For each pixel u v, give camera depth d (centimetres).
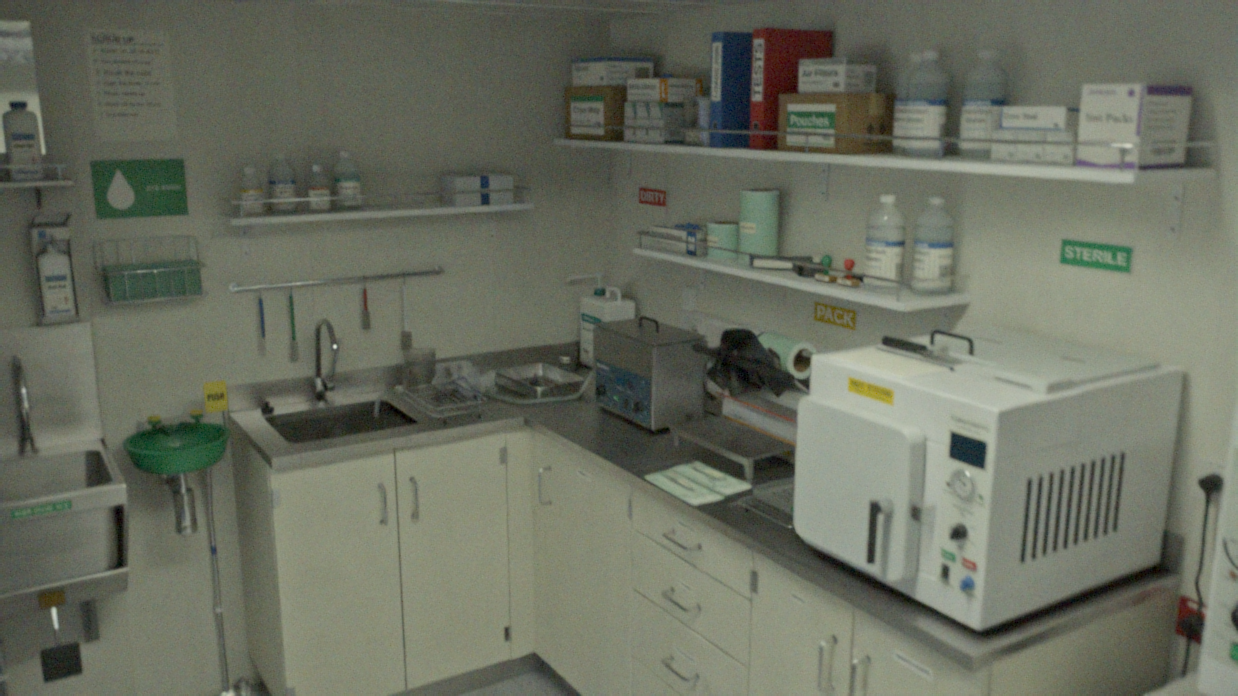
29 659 305.4
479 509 320.3
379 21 324.0
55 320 284.9
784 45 266.8
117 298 289.3
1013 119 211.0
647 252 323.1
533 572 335.4
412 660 317.9
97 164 290.1
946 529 188.7
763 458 280.5
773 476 266.9
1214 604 155.1
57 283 284.2
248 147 310.6
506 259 362.5
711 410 324.4
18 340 287.1
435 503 311.9
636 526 277.3
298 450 286.1
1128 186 212.0
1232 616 151.0
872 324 276.9
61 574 264.6
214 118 304.1
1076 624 195.0
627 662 290.1
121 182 294.1
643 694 284.7
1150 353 212.3
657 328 308.7
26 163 274.2
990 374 194.5
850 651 212.0
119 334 301.6
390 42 327.0
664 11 331.1
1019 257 235.9
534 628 339.8
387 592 309.1
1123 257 214.2
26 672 305.6
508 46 348.0
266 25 306.8
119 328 301.3
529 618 338.0
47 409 294.1
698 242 310.0
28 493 285.9
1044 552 191.1
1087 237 221.1
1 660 298.0
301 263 325.4
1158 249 208.3
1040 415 182.7
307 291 328.0
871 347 221.0
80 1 280.9
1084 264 221.8
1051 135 203.8
